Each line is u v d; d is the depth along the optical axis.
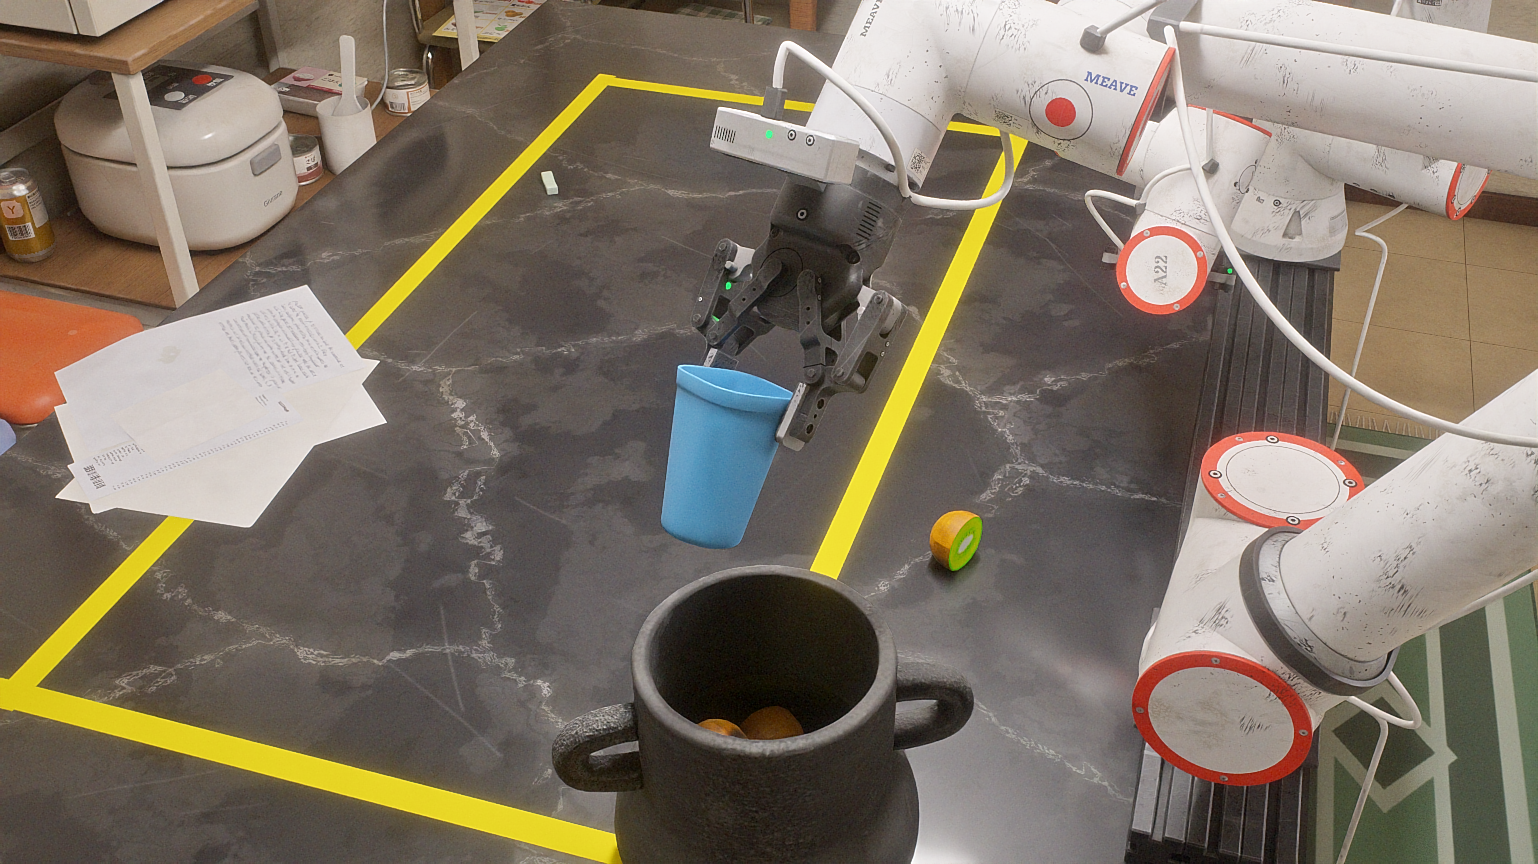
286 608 1.387
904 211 0.916
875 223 0.896
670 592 1.403
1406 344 3.142
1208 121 1.328
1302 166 1.741
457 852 1.168
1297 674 0.966
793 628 1.118
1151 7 0.827
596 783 1.060
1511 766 2.229
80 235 2.412
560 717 1.279
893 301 0.880
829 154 0.831
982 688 1.306
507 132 2.183
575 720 1.040
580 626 1.367
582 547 1.454
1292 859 1.113
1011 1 0.888
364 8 3.287
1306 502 1.100
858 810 1.028
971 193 2.032
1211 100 0.955
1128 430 1.604
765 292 0.921
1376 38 0.906
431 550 1.451
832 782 0.989
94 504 1.507
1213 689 0.997
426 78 2.762
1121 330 1.760
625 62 2.384
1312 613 0.955
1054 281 1.849
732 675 1.145
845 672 1.112
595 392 1.661
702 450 0.887
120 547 1.455
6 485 1.532
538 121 2.212
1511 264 3.401
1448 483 0.882
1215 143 1.350
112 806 1.205
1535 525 0.856
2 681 1.314
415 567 1.432
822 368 0.888
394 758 1.244
